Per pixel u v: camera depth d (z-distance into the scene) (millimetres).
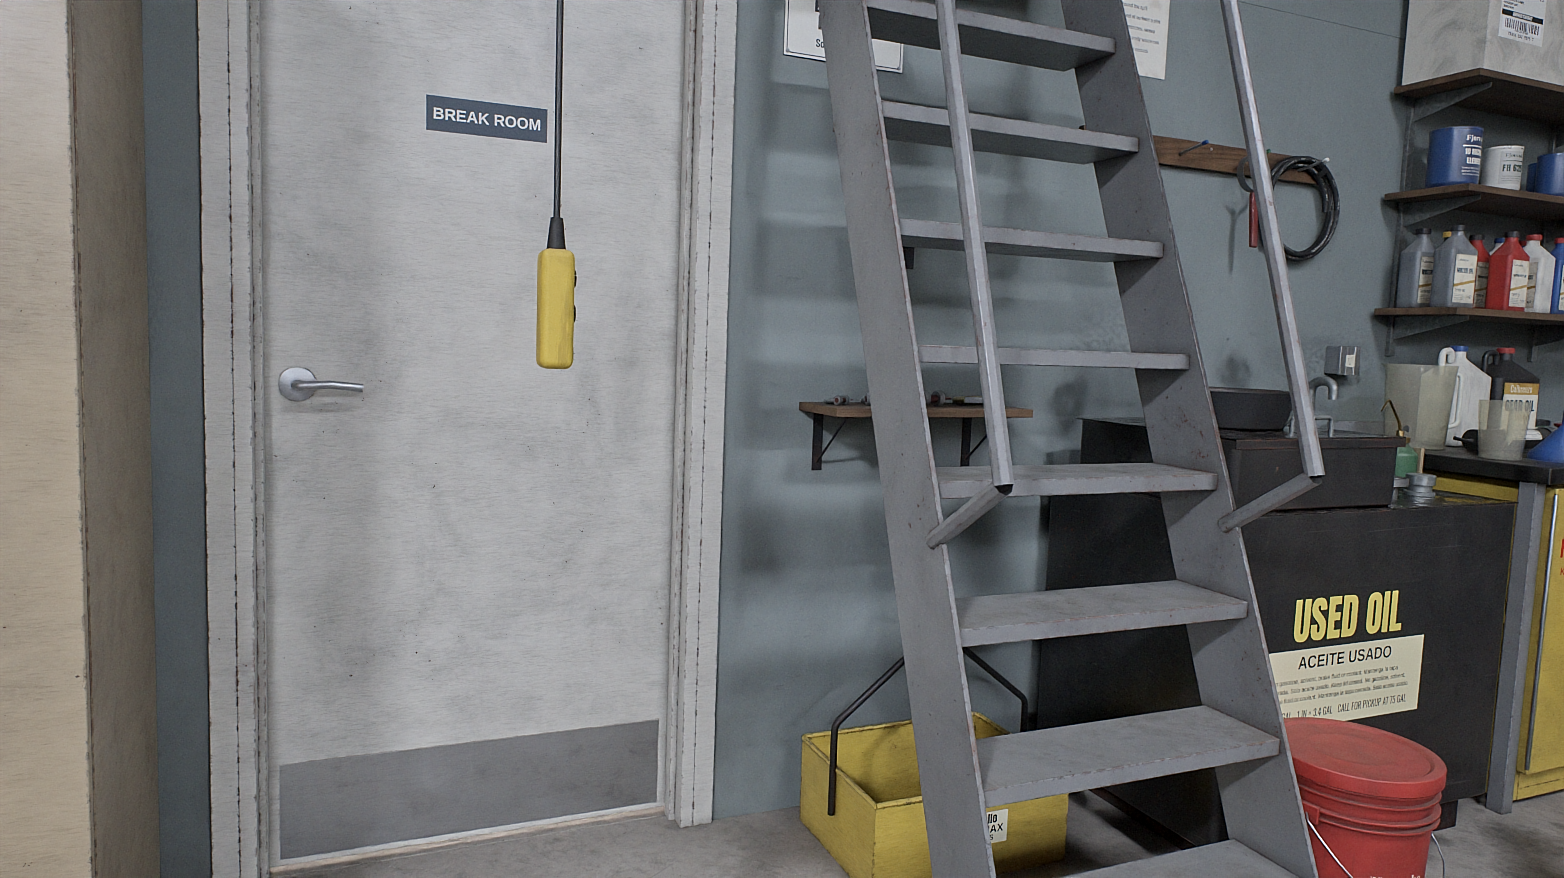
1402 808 1753
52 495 1311
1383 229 2953
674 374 2212
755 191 2169
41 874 1348
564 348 1387
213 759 1848
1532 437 2789
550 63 2044
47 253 1283
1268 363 2822
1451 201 2830
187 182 1753
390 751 2052
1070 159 2146
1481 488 2531
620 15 2090
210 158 1753
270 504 1919
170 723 1825
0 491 1288
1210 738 1720
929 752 1602
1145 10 2529
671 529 2245
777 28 2153
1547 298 2912
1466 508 2244
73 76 1292
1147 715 1819
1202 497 1890
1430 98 2886
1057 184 2479
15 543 1300
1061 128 1965
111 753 1469
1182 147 2596
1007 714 2579
